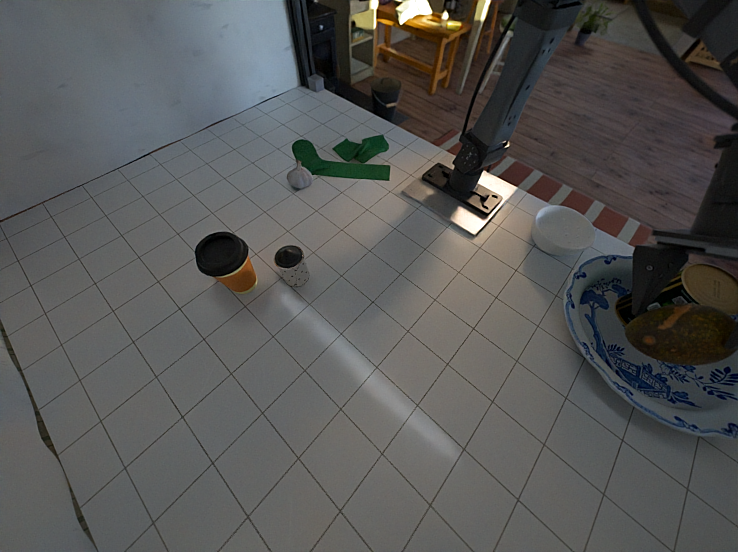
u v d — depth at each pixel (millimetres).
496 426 402
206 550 329
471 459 381
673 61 227
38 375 430
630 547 336
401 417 407
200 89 729
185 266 540
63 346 454
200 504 351
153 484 361
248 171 693
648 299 342
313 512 349
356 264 549
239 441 388
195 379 430
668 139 2098
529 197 659
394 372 440
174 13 607
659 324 311
